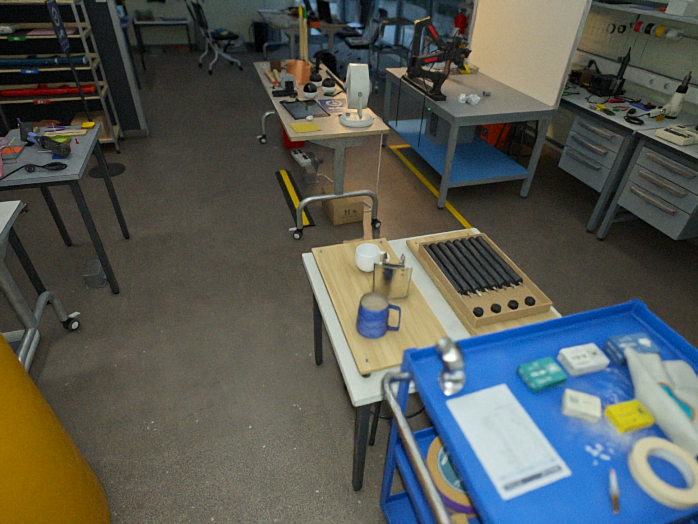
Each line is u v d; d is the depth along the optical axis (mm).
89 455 1647
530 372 954
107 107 3946
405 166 3828
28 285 2413
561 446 843
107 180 2546
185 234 2865
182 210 3110
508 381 964
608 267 2714
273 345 2116
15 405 1000
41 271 2514
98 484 1485
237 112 4841
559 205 3341
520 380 967
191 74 6064
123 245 2745
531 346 1050
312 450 1690
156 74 6008
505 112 2897
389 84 3822
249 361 2032
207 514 1493
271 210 3148
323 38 8005
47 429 1144
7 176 1878
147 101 5054
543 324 1070
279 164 3781
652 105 2848
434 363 999
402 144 4235
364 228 2992
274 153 3968
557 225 3102
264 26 7413
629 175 2653
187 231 2895
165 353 2055
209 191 3350
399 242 1773
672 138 2373
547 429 872
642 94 3147
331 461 1657
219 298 2375
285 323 2238
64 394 1858
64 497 1160
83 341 2099
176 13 7063
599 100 3009
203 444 1696
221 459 1650
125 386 1900
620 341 1015
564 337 1078
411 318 1342
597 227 3097
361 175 3656
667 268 2725
